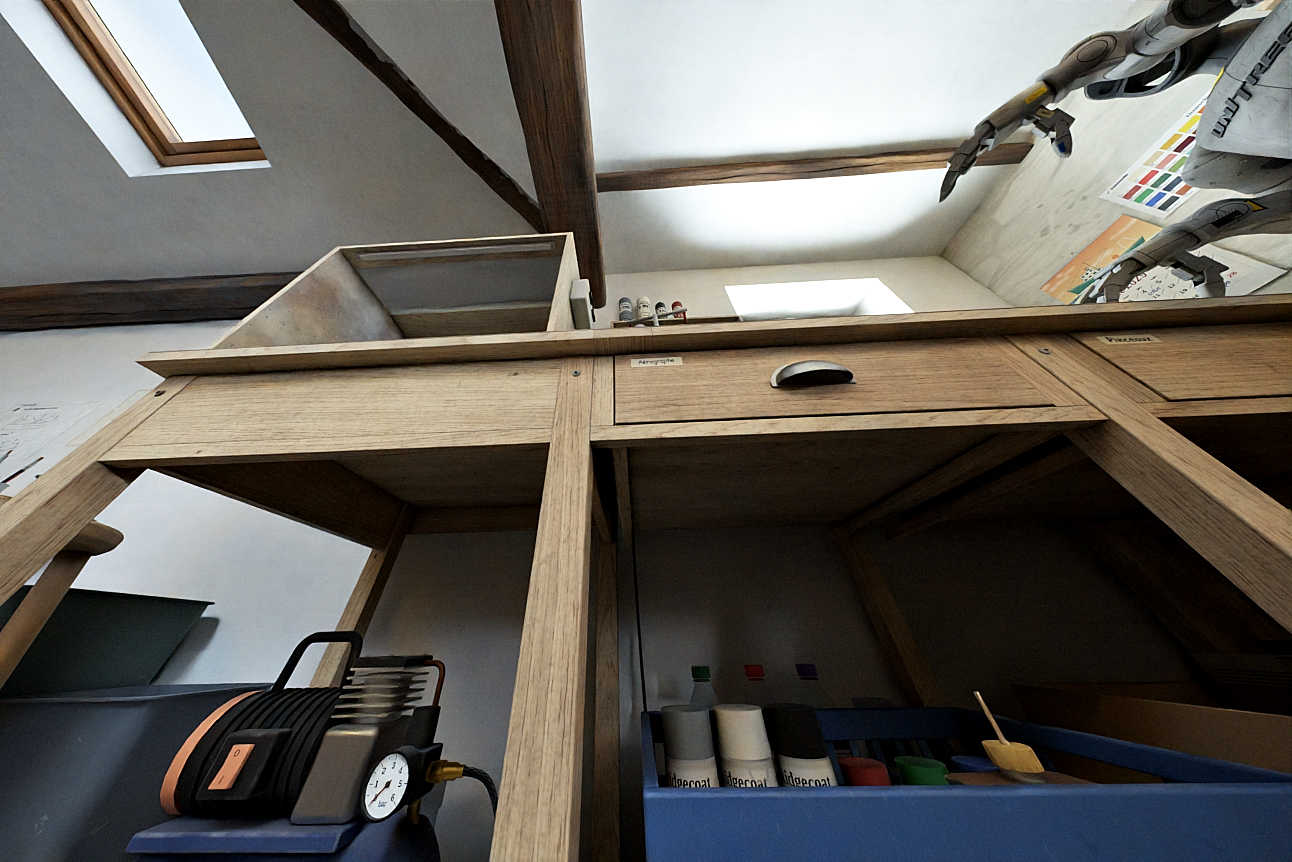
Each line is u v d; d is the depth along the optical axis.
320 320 0.665
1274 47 0.413
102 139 1.289
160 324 1.695
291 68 1.166
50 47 1.180
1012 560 0.770
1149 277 1.046
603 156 1.362
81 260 1.553
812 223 1.596
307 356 0.434
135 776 0.458
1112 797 0.203
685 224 1.589
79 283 1.593
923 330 0.416
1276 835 0.191
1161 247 0.511
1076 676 0.633
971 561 0.773
